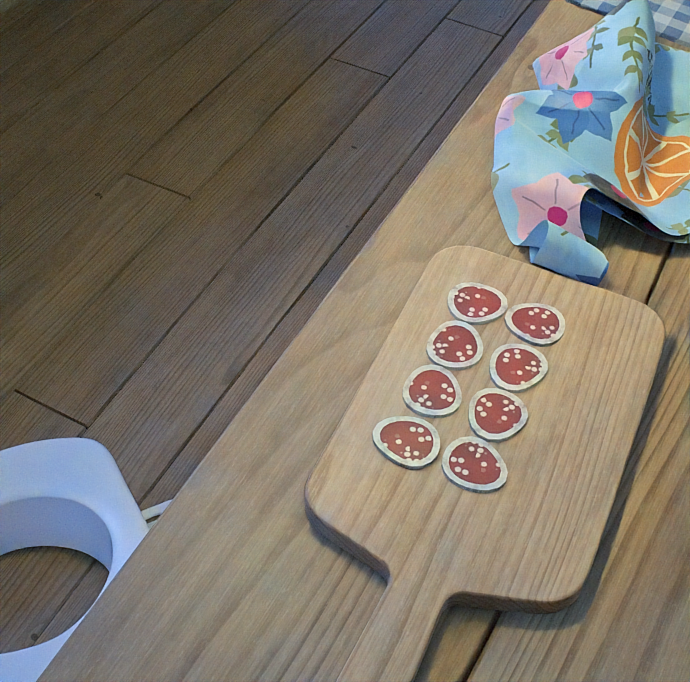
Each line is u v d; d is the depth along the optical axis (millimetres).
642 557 688
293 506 707
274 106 2227
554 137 922
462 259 838
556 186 857
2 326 1802
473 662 644
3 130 2152
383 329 812
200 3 2488
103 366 1753
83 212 1995
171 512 700
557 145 922
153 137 2146
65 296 1853
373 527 677
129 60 2324
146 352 1777
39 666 1264
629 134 909
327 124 2193
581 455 719
